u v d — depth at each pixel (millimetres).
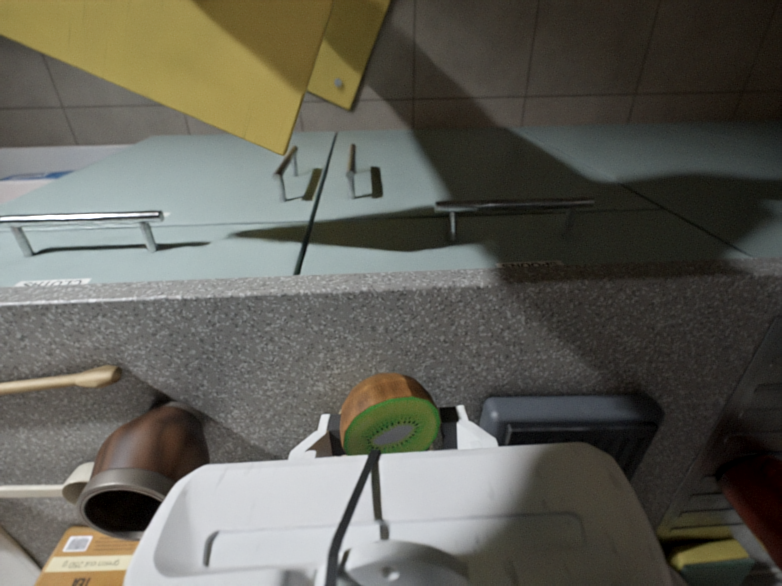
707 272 345
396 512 164
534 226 482
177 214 534
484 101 1098
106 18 284
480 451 192
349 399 219
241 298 328
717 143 839
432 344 363
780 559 409
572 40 1036
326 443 229
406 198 574
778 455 468
